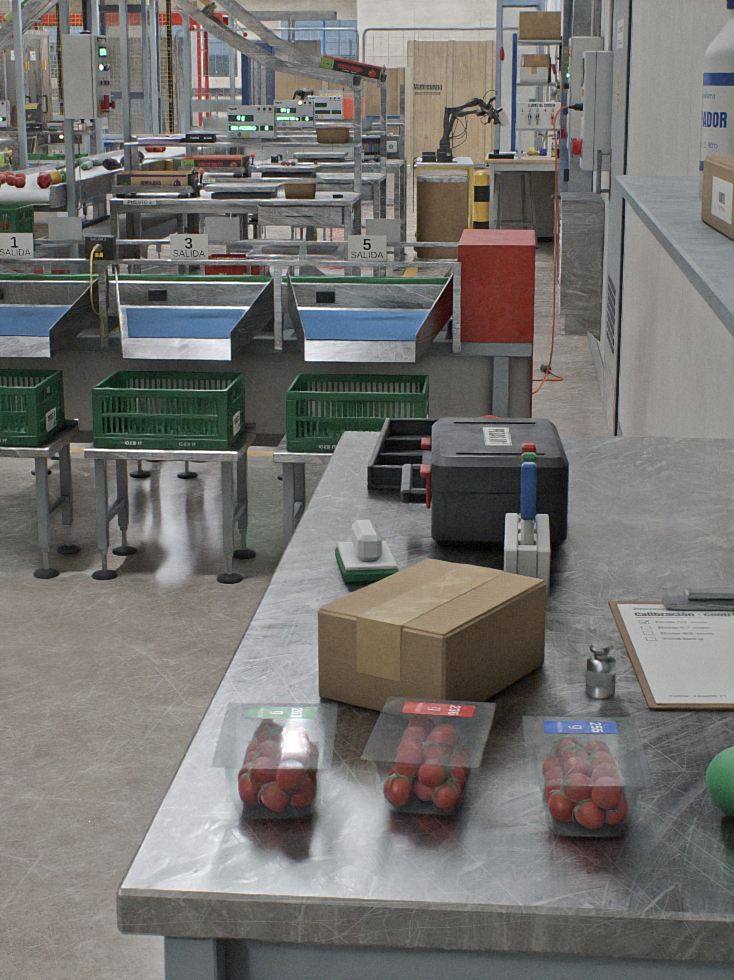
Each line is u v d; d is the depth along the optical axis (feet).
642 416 17.387
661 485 7.863
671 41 14.823
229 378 16.774
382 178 35.798
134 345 16.960
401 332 17.030
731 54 6.649
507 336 17.218
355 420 15.784
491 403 17.530
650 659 5.507
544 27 49.938
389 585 5.360
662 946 3.893
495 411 17.420
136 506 19.137
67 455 17.065
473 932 3.929
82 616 15.291
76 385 17.906
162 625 15.043
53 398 16.634
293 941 3.987
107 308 17.403
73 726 12.728
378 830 4.304
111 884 10.252
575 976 4.149
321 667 5.175
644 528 7.128
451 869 4.092
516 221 47.277
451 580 5.408
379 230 18.907
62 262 17.293
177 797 4.500
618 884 4.014
